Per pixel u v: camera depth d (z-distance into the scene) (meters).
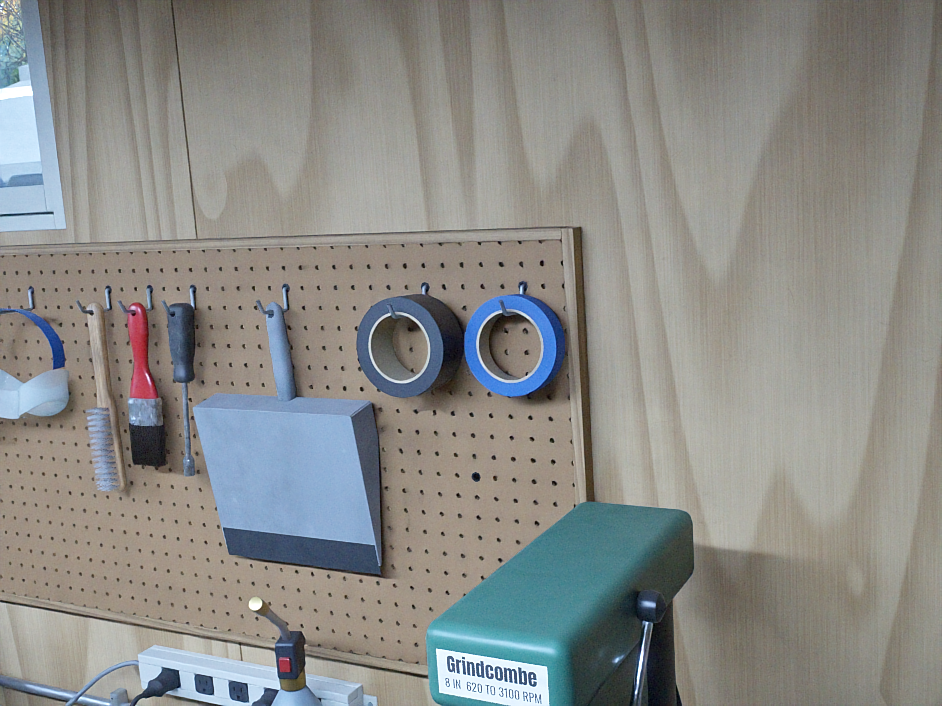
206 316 1.476
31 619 1.786
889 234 1.089
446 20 1.266
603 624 0.843
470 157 1.283
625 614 0.887
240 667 1.568
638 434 1.248
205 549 1.551
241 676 1.546
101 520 1.637
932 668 1.144
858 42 1.071
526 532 1.309
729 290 1.171
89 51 1.519
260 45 1.389
